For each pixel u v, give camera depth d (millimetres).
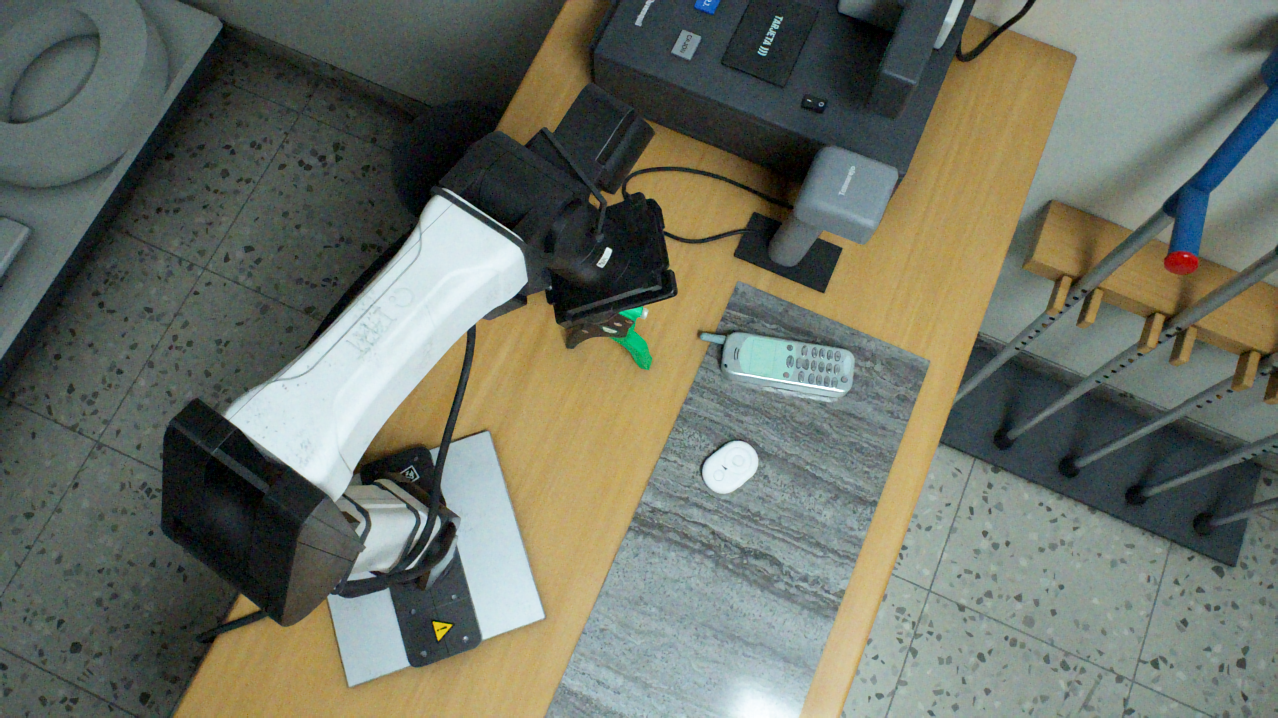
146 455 1871
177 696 1745
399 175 1758
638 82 990
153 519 1836
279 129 2078
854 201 827
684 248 1019
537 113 1063
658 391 974
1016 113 1070
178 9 2011
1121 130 1185
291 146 2066
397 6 1680
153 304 1960
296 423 492
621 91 1022
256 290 1971
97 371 1918
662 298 747
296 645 899
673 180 1042
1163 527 1841
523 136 1055
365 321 519
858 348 988
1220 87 1056
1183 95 1089
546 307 998
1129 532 1849
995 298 1727
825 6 991
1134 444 1887
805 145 964
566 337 989
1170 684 1771
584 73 1079
